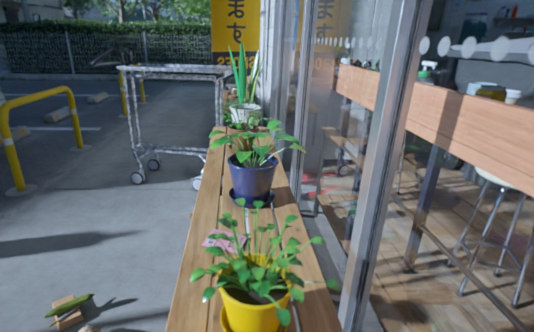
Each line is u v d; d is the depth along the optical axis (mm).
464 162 2828
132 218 2073
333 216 2127
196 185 2438
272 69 2558
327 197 2380
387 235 1929
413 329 1307
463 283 1455
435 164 1406
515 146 603
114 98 6067
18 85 7498
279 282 571
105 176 2688
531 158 570
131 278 1560
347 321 961
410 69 681
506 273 1628
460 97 750
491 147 659
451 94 781
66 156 3130
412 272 1620
